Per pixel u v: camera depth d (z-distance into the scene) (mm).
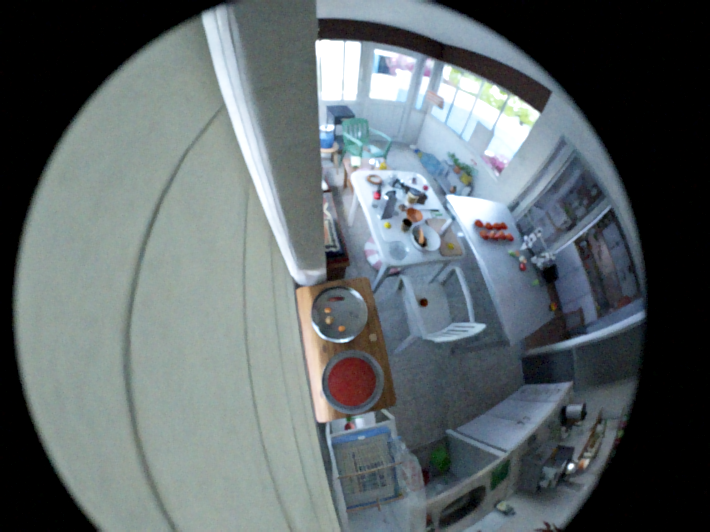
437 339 1005
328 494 591
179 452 83
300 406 552
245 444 180
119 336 64
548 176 698
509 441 757
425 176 2455
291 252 773
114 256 62
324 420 888
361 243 2031
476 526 438
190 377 127
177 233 129
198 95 102
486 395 1545
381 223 1237
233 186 268
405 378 1637
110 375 51
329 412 900
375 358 977
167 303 114
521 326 961
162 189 101
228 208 249
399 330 1764
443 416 1516
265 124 283
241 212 309
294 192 507
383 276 1413
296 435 412
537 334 1715
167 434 80
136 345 77
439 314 1381
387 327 1773
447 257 1179
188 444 96
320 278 1120
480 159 1561
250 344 279
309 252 840
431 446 1401
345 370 940
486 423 1190
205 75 91
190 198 146
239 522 96
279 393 374
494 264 1097
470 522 490
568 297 1545
